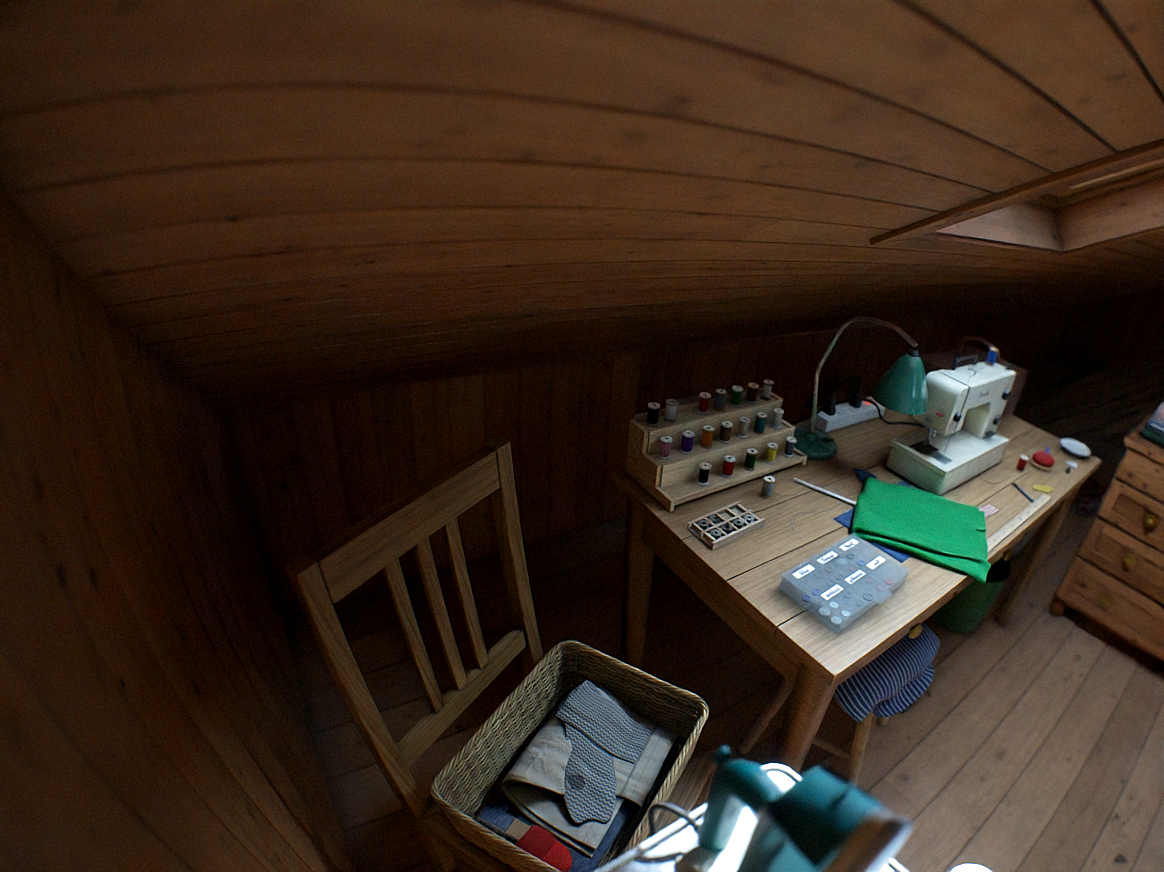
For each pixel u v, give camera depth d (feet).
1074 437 8.438
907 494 4.519
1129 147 2.214
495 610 5.508
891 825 0.992
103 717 0.611
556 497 6.549
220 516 2.681
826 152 1.857
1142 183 4.423
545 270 2.487
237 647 2.187
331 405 4.278
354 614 4.827
